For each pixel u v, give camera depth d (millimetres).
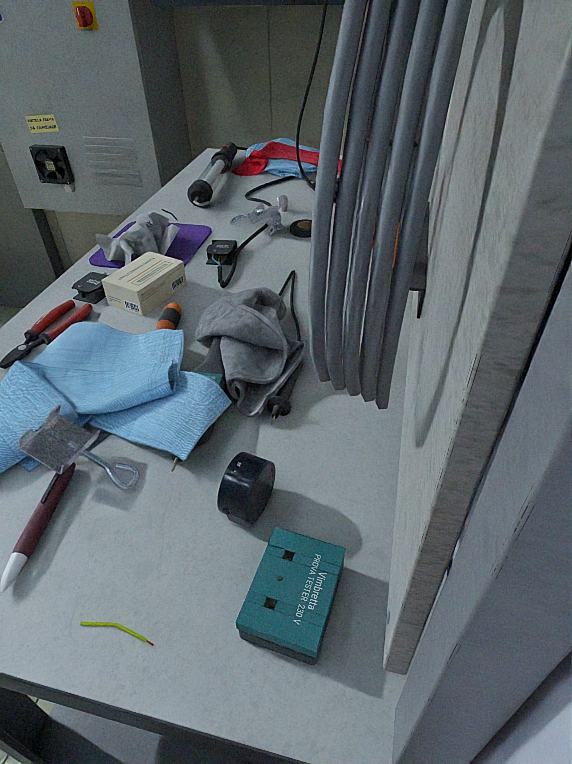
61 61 1488
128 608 428
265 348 675
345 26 174
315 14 1496
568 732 189
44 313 787
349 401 616
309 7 1489
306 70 1597
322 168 190
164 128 1633
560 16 111
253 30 1561
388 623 331
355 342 231
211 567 455
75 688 382
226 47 1609
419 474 271
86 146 1636
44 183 1770
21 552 455
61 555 468
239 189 1175
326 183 192
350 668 388
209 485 525
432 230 457
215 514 497
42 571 456
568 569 151
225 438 575
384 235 190
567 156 116
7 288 2418
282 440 570
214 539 476
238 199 1128
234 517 468
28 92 1572
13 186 2037
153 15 1475
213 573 450
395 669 325
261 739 355
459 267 225
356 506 500
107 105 1539
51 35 1448
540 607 167
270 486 498
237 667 391
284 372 628
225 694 377
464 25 160
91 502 512
